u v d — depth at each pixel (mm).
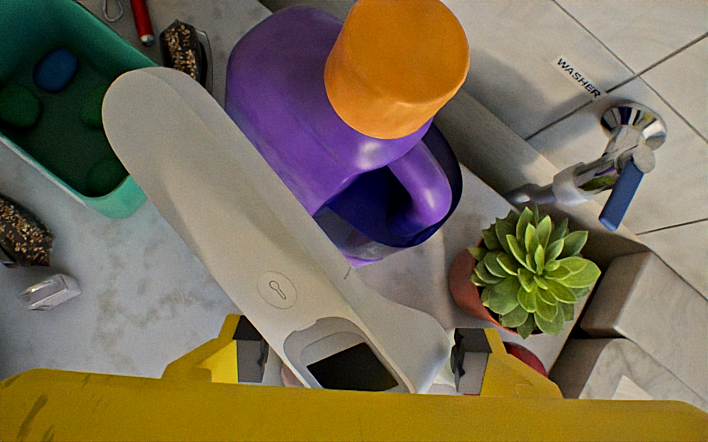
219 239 159
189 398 130
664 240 518
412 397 137
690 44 335
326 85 246
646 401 141
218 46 493
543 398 141
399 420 128
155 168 155
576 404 138
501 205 546
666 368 532
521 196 549
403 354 163
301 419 126
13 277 410
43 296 376
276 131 284
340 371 169
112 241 437
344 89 227
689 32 326
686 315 551
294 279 156
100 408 124
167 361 432
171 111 144
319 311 159
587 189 419
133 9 465
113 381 133
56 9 397
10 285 409
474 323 513
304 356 172
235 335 171
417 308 500
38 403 123
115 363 421
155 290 440
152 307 436
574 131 470
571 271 414
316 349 168
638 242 560
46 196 428
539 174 569
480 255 433
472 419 130
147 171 157
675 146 412
